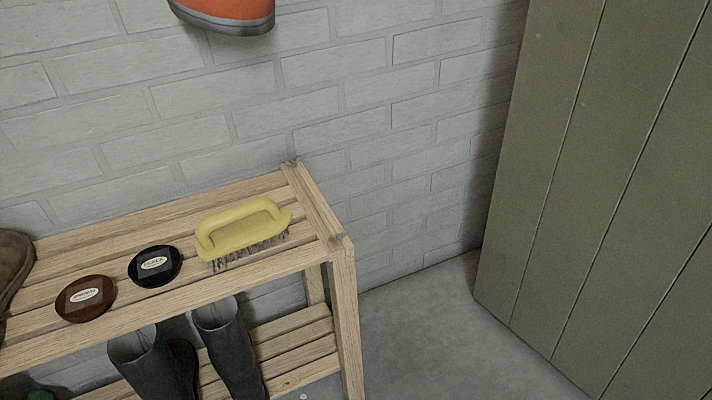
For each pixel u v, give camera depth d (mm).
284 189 855
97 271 719
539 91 820
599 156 776
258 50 782
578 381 1066
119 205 847
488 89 1059
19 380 994
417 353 1173
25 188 758
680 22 599
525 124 877
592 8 683
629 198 764
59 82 688
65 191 790
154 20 690
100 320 647
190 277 703
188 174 868
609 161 765
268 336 1102
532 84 826
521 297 1108
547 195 910
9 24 621
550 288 1011
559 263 957
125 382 1028
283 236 751
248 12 592
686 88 625
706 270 708
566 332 1029
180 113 791
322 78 864
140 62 717
